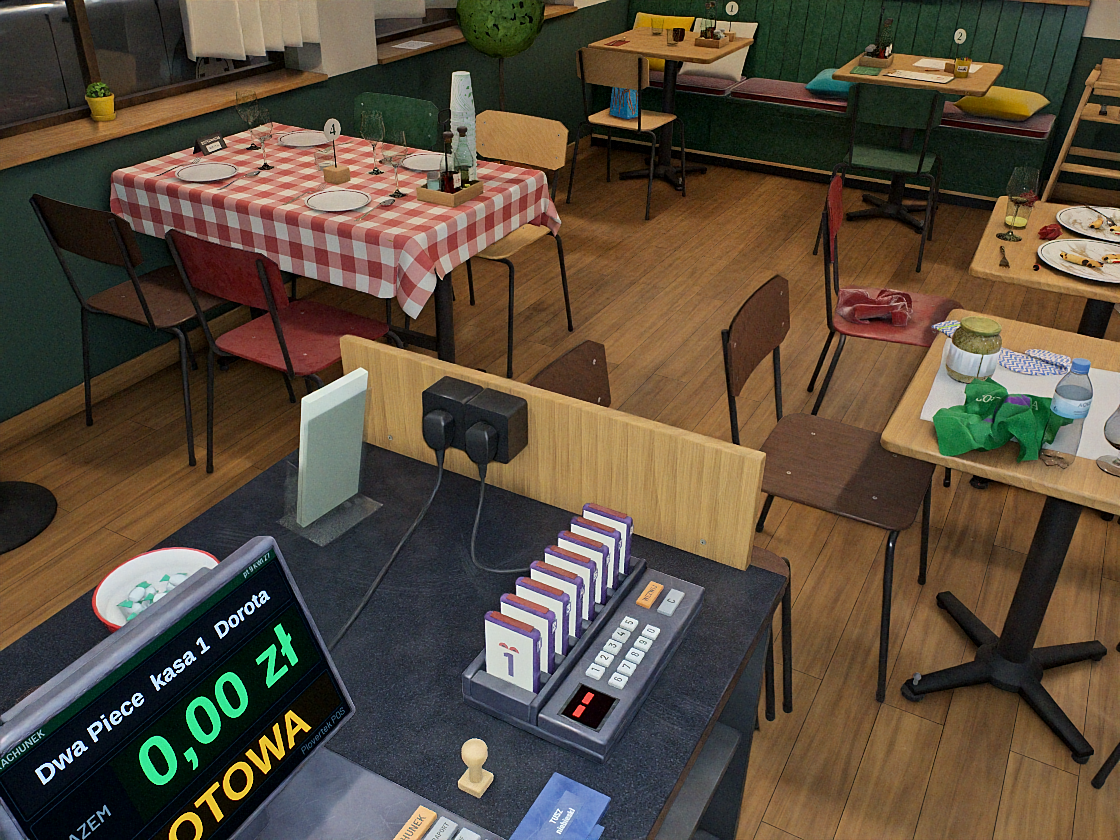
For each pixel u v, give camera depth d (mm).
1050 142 5141
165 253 3497
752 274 4474
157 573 1183
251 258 2449
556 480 1337
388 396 1426
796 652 2409
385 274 2784
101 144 3159
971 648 2430
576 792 942
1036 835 1977
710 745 1359
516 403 1288
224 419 3312
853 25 5591
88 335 3303
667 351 3797
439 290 3178
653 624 1111
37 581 2591
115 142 3202
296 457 1458
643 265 4547
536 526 1323
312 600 1189
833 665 2373
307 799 885
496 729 1023
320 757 925
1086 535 2833
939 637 2462
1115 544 2798
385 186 3103
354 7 4017
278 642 821
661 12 6092
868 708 2258
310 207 2876
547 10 5426
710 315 4086
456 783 964
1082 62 5150
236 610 790
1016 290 4362
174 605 754
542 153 3653
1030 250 2710
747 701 1350
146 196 3143
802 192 5513
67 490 2946
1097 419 1923
